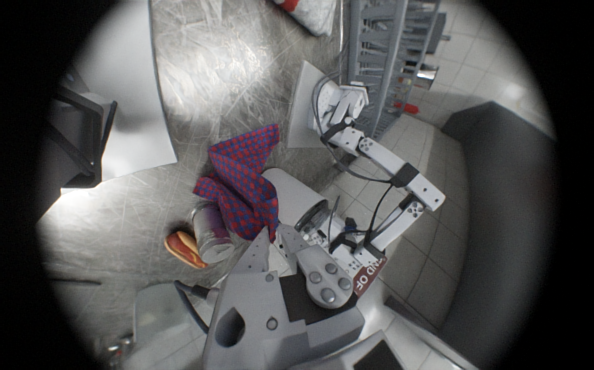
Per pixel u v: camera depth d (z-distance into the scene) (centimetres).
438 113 47.4
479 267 11.1
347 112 16.3
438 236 22.5
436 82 36.6
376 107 19.3
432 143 44.3
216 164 12.2
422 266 20.1
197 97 8.0
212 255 11.9
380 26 11.3
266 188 10.4
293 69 12.2
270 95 13.2
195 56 5.4
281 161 23.2
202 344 16.0
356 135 14.8
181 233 13.6
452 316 10.2
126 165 5.6
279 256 29.6
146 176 8.0
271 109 14.8
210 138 11.7
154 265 12.9
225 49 6.5
